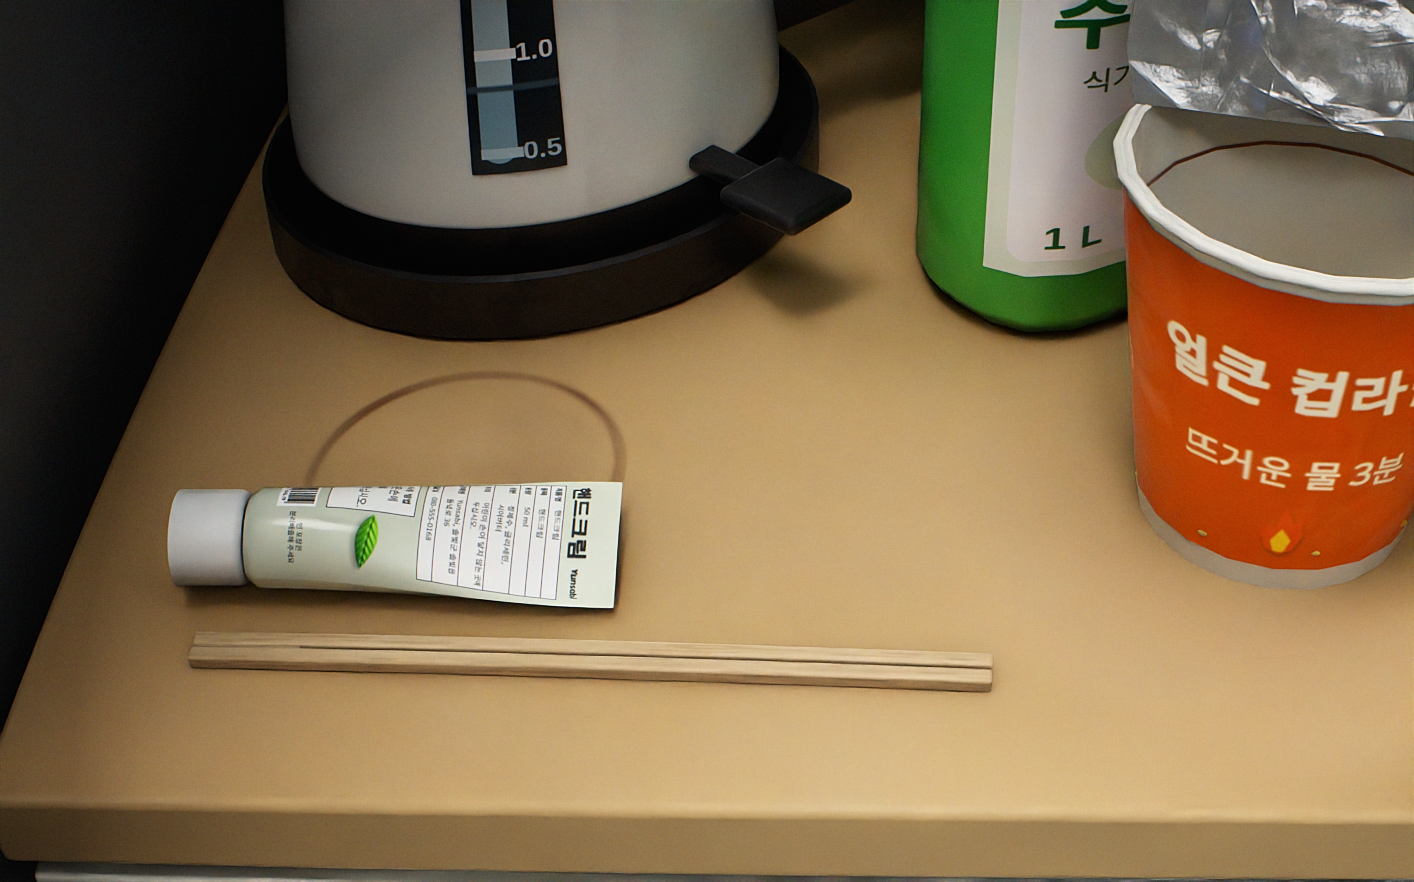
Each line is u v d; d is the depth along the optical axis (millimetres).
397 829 439
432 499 472
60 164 487
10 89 446
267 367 533
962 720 462
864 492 511
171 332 544
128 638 461
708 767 447
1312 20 445
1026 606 488
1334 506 473
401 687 456
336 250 540
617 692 460
